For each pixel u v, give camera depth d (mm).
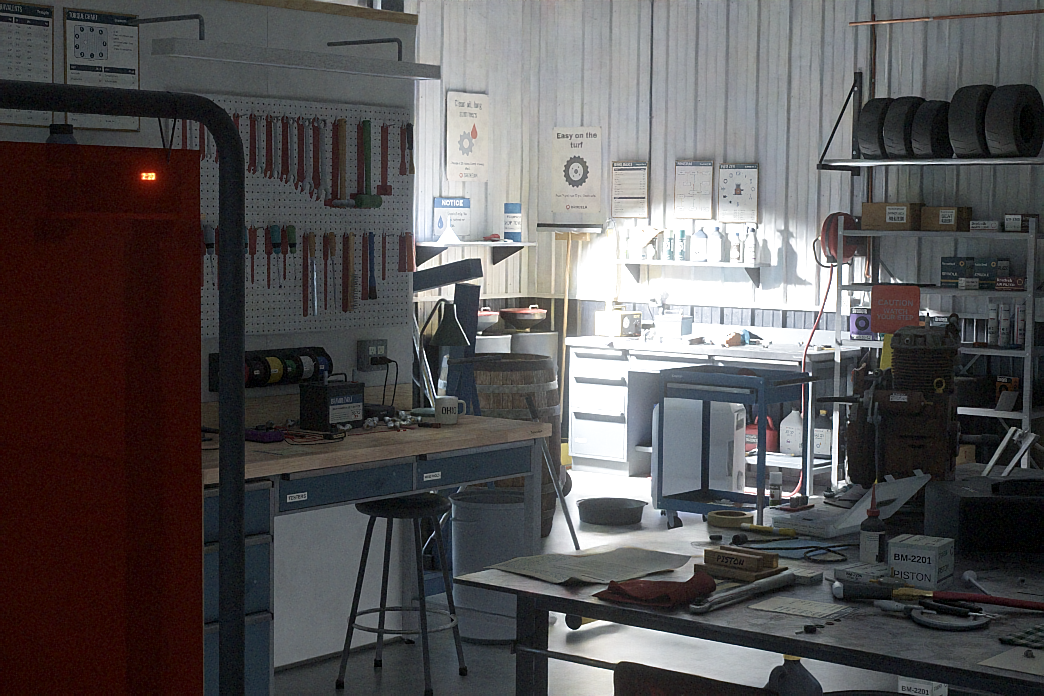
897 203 10533
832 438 11066
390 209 6879
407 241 6906
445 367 9338
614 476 11616
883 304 9729
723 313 11731
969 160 10170
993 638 3306
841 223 10633
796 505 4721
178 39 5540
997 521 4156
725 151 11651
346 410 6337
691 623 3427
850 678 6600
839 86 11124
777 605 3559
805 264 11332
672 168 11921
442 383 9335
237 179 1769
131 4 5911
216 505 5432
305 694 6293
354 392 6366
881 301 9732
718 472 9915
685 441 9974
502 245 12004
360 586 6375
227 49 5694
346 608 6846
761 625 3389
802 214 11331
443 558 6506
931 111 10307
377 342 6826
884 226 10588
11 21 5557
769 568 3844
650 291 12001
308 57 5964
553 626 7374
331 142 6619
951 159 10240
